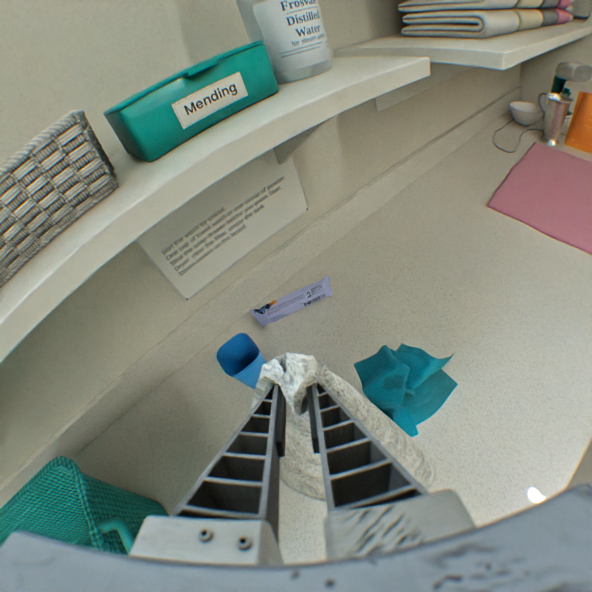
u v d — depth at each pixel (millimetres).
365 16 394
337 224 640
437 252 572
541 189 599
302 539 326
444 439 362
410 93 448
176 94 187
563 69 621
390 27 435
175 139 207
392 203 707
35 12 160
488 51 236
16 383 352
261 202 498
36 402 392
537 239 517
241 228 502
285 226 564
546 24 389
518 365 387
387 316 514
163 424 493
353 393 133
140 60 263
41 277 147
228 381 518
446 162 770
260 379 105
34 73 197
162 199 173
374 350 481
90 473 455
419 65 239
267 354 533
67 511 305
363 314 531
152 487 418
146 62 269
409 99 583
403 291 537
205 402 502
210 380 529
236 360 480
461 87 679
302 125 207
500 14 280
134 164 229
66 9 178
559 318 405
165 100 184
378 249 621
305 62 248
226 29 298
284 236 585
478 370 406
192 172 176
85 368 436
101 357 449
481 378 397
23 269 172
